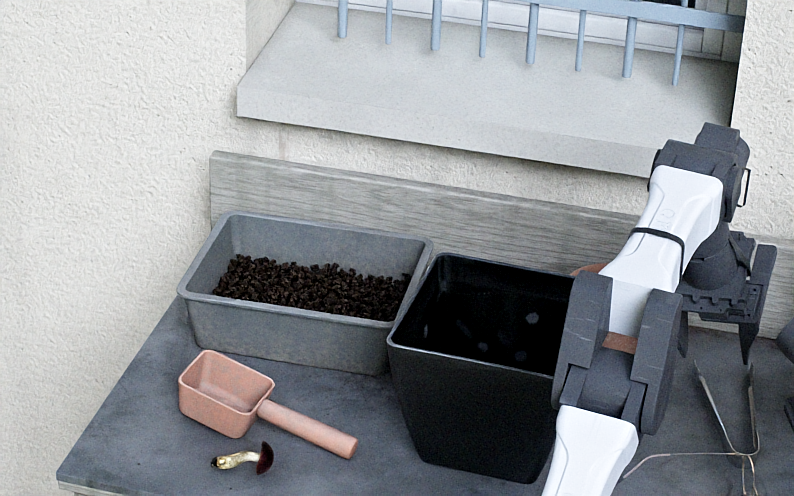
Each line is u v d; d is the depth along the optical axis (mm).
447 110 2021
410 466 1771
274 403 1789
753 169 1989
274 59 2119
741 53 1920
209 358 1834
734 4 2100
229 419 1775
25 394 2462
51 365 2420
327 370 1916
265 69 2097
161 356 1927
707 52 2139
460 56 2133
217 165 2076
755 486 1757
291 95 2047
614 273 1408
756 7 1888
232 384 1837
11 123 2227
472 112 2018
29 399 2464
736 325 2002
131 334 2353
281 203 2079
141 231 2260
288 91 2053
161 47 2111
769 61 1916
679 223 1466
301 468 1761
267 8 2144
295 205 2076
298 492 1727
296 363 1920
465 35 2180
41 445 2505
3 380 2459
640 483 1757
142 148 2194
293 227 2036
